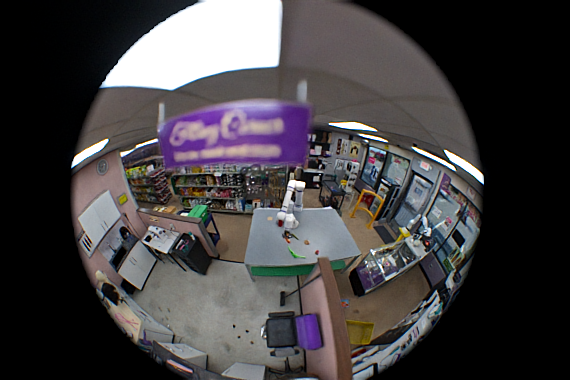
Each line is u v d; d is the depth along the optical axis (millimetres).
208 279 1727
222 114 437
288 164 569
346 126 2185
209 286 1605
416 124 396
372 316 939
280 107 433
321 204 4188
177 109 687
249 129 482
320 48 170
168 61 109
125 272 641
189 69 217
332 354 280
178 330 619
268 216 2368
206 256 1874
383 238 2580
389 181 2693
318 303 874
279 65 314
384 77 185
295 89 619
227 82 458
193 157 535
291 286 1788
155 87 208
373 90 330
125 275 608
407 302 772
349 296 1460
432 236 1141
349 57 171
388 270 1037
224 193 3216
